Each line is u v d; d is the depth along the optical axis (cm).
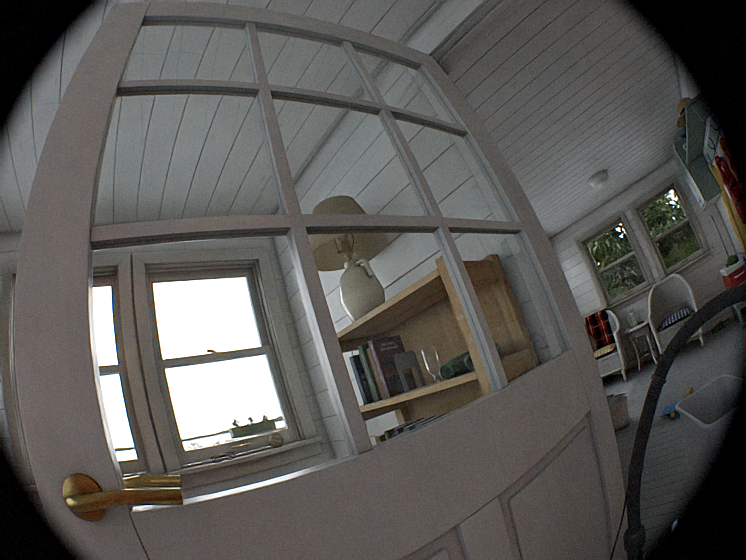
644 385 268.0
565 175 279.0
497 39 121.5
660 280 332.6
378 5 97.0
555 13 104.5
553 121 193.3
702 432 62.3
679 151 234.6
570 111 184.4
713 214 255.6
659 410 187.3
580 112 186.7
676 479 95.1
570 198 339.2
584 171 280.1
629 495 45.2
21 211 110.0
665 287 320.6
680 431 134.6
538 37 120.6
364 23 104.2
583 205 374.1
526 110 177.9
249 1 81.2
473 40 102.9
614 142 235.3
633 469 45.4
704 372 183.9
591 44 123.6
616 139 231.0
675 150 242.7
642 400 232.7
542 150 227.8
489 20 92.4
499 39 121.5
